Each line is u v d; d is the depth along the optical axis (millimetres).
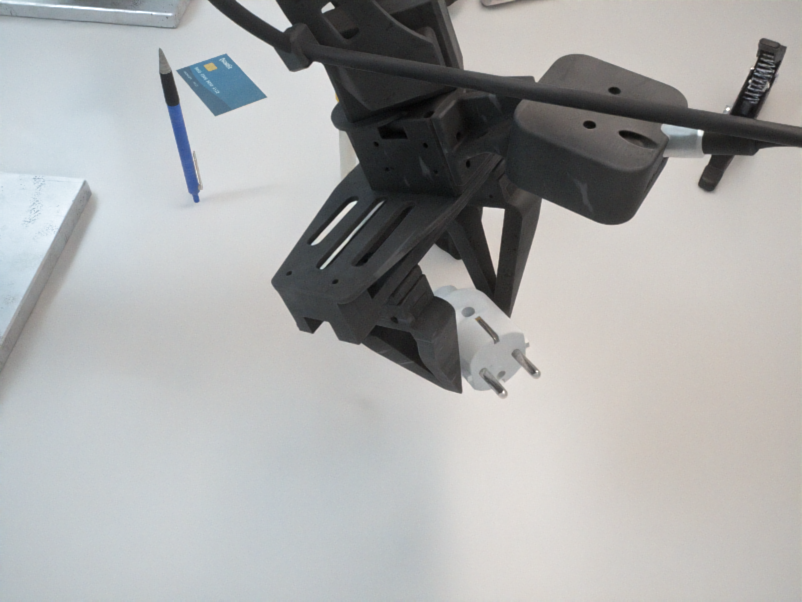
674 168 679
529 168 251
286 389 523
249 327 555
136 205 631
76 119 699
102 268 587
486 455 495
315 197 643
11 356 534
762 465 496
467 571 448
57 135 684
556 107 248
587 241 619
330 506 471
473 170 292
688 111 224
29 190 615
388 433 504
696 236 626
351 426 506
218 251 601
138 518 462
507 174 262
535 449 499
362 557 451
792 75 774
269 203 637
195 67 753
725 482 488
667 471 492
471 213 384
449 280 589
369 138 299
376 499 474
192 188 620
